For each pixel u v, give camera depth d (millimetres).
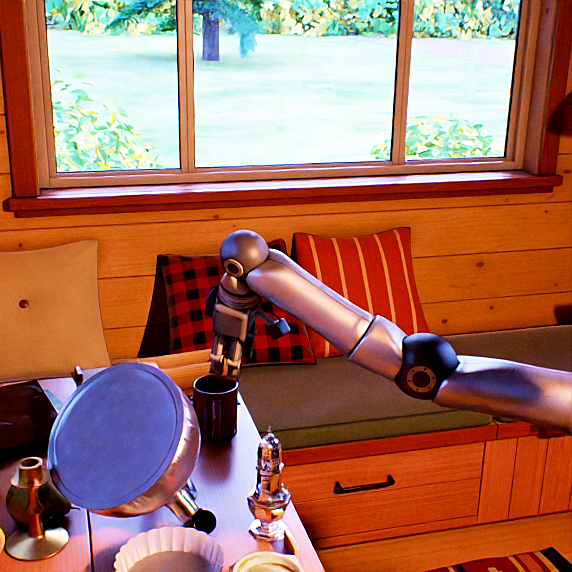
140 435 1206
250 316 1311
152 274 2625
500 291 2970
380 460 2312
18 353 2344
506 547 2484
